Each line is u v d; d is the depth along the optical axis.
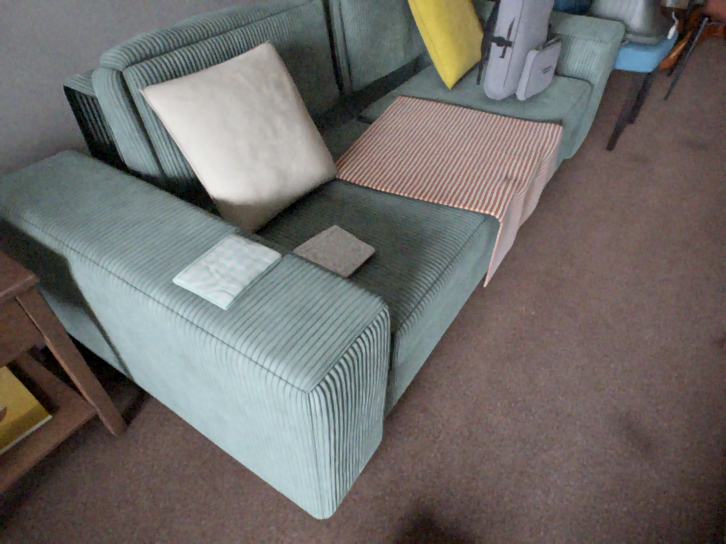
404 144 1.520
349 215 1.255
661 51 2.099
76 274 0.989
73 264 0.965
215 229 0.981
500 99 1.763
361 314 0.808
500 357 1.466
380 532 1.103
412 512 1.135
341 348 0.761
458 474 1.202
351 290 0.846
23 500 1.159
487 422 1.306
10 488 1.180
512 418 1.315
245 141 1.111
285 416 0.774
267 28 1.305
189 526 1.113
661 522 1.126
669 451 1.251
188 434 1.279
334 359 0.750
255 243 0.914
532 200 1.555
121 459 1.230
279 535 1.099
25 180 1.107
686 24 3.317
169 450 1.247
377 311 0.825
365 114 1.712
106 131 1.312
